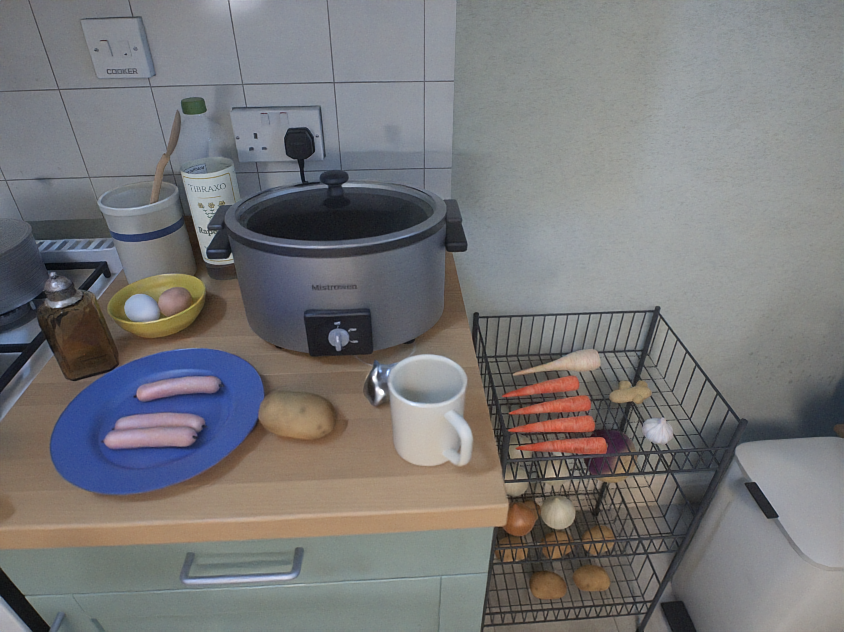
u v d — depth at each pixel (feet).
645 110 3.079
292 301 2.203
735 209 3.481
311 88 2.875
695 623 4.135
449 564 2.190
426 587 2.281
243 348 2.473
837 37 2.908
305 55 2.781
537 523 5.053
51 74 2.742
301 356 2.425
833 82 3.048
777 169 3.338
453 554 2.150
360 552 2.099
